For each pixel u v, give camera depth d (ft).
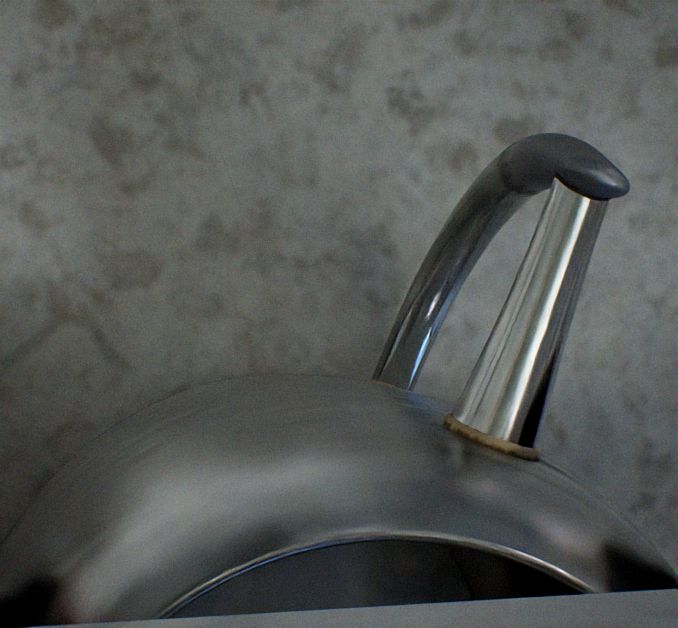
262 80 0.668
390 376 0.627
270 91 0.669
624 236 0.688
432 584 0.670
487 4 0.682
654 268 0.690
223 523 0.395
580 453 0.684
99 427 0.657
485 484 0.411
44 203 0.656
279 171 0.669
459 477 0.410
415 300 0.616
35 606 0.410
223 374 0.664
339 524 0.389
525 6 0.684
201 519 0.399
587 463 0.684
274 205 0.668
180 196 0.663
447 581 0.671
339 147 0.672
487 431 0.438
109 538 0.411
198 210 0.664
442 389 0.676
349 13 0.674
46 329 0.655
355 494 0.398
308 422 0.439
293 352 0.668
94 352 0.657
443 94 0.678
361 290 0.672
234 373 0.665
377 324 0.673
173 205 0.663
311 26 0.671
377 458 0.413
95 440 0.596
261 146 0.668
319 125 0.671
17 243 0.654
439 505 0.397
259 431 0.438
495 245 0.680
